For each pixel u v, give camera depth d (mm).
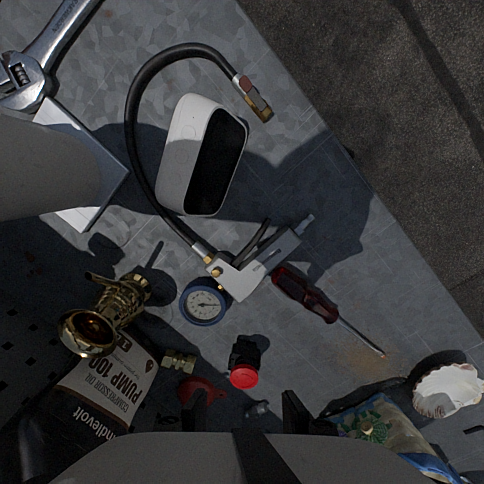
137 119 251
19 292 339
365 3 850
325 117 984
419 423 392
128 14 220
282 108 241
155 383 390
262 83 234
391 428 300
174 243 300
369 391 372
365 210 273
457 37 871
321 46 901
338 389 374
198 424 110
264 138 252
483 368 345
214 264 278
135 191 279
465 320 318
